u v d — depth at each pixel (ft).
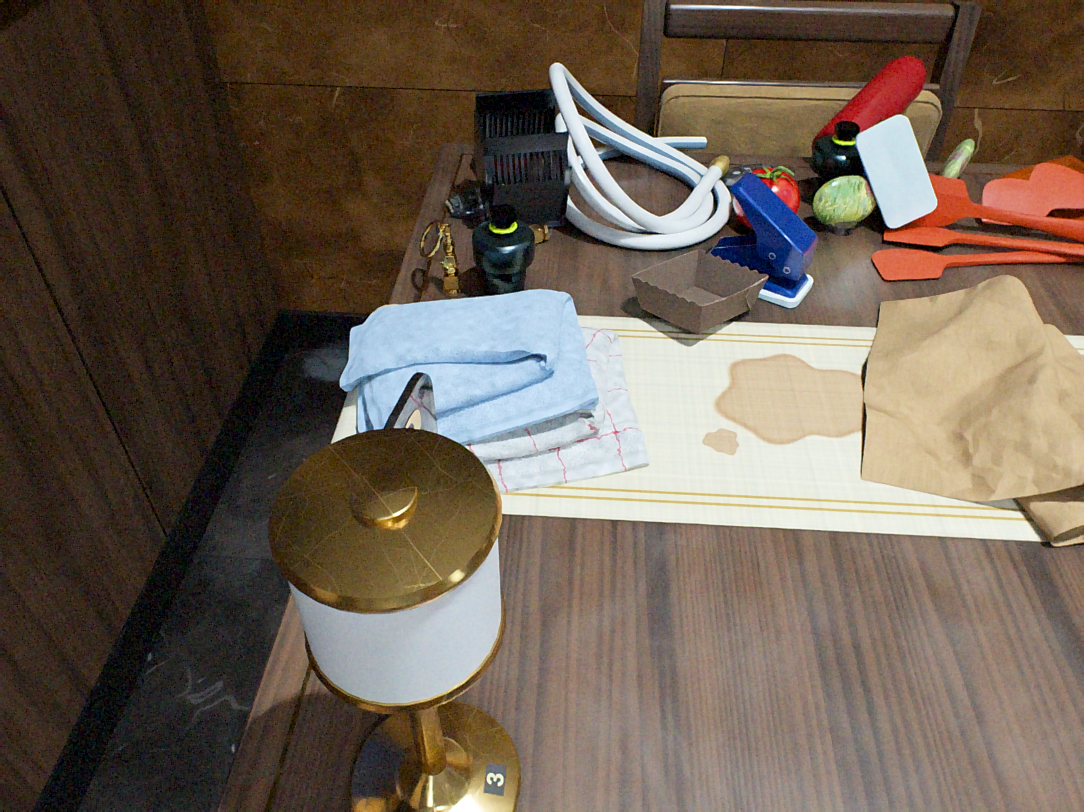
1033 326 2.254
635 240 2.812
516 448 2.065
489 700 1.666
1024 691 1.684
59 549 3.657
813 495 2.051
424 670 1.026
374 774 1.513
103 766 4.045
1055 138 4.885
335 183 5.426
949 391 2.266
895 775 1.561
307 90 5.018
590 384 2.065
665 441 2.185
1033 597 1.845
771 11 3.432
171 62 4.394
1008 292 2.353
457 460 1.054
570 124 2.626
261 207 5.588
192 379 4.820
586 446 2.114
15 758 3.437
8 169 3.212
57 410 3.591
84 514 3.829
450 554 0.949
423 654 1.003
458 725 1.578
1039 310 2.607
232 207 5.235
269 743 1.601
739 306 2.483
